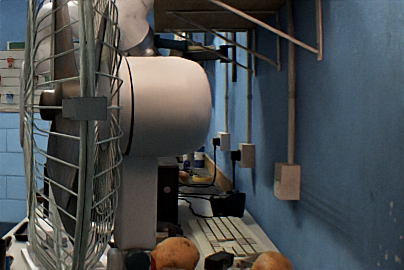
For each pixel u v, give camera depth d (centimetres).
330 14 93.7
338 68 89.6
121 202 61.9
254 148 173.5
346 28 85.0
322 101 99.4
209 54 228.0
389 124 67.1
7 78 649.8
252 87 179.7
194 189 236.4
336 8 90.0
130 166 61.8
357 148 79.5
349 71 83.8
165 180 155.4
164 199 155.3
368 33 74.9
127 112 58.9
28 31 59.3
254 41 172.1
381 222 68.1
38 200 229.5
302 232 110.3
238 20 157.0
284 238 126.6
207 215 171.6
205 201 196.2
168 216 154.8
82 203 45.5
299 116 117.0
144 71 60.3
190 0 127.4
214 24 166.8
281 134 135.0
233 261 116.1
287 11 119.8
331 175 92.4
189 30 182.7
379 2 70.2
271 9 136.0
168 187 154.9
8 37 653.1
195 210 180.3
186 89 59.1
